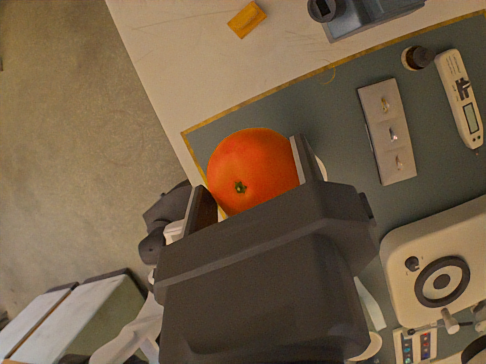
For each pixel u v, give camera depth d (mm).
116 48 1273
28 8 1259
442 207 423
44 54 1342
